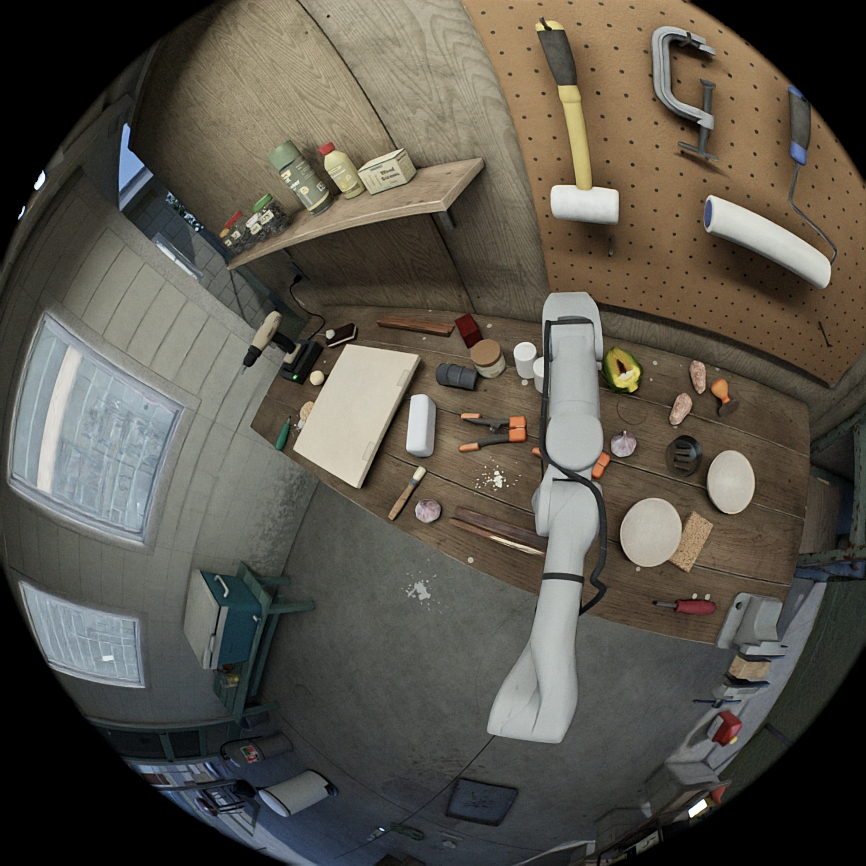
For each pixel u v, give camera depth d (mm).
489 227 537
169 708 596
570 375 332
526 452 642
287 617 1587
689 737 453
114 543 657
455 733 965
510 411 694
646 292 467
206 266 2355
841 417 271
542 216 434
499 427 698
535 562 540
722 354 492
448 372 726
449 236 605
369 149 419
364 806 663
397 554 1539
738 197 188
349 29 141
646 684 787
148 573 835
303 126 365
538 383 652
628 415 585
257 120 334
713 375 529
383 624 1386
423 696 1126
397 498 706
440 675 1165
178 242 1910
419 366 848
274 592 1700
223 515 1306
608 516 524
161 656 753
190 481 1108
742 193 177
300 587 1653
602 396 625
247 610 1096
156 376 859
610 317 617
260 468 1506
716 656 676
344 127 368
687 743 430
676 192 257
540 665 173
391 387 770
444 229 589
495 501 622
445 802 660
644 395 587
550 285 590
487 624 1226
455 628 1265
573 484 295
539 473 613
